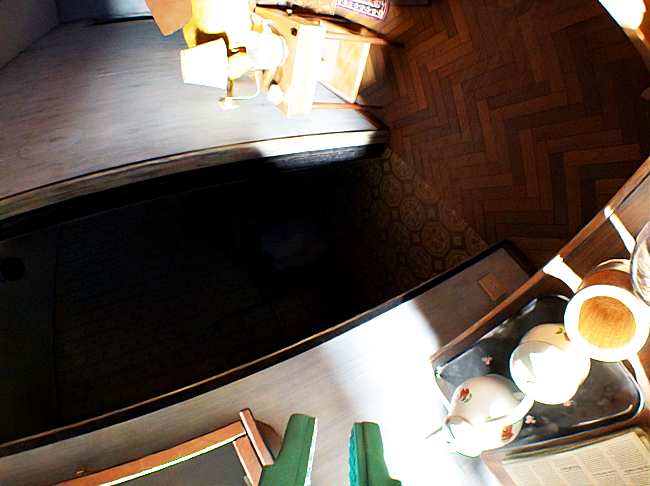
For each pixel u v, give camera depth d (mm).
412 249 1595
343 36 1049
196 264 2650
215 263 2707
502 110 923
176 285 2453
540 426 349
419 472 478
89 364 1783
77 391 1621
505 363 399
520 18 725
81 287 2169
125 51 1821
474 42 911
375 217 1815
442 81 1106
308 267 2669
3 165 764
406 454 501
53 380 1583
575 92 675
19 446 319
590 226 256
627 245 222
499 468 439
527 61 772
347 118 1477
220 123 1198
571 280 289
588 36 571
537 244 949
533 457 348
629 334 183
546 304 323
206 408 492
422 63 1158
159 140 1034
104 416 420
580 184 753
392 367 632
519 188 961
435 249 1440
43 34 2218
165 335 2129
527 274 951
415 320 731
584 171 730
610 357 186
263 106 1390
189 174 1075
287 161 1286
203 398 503
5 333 1210
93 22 2959
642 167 192
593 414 270
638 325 162
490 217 1111
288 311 2545
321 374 592
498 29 809
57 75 1384
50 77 1354
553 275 310
